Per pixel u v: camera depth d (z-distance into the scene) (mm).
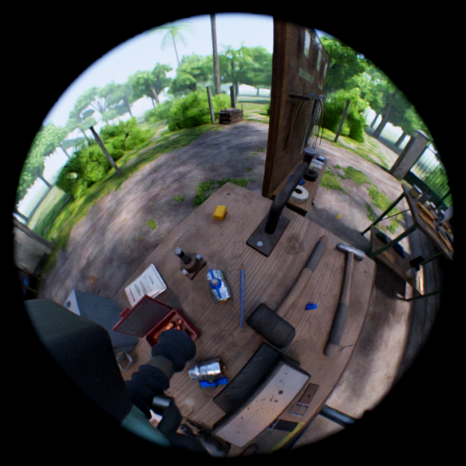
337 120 3251
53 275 1115
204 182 1821
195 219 403
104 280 1112
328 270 291
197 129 3596
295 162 848
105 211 1770
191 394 162
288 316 248
